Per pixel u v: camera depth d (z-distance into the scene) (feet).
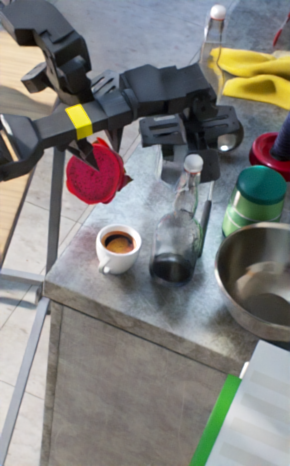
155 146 5.287
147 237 4.767
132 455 5.177
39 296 4.664
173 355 4.448
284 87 5.713
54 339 4.786
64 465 5.564
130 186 5.024
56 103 5.837
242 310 4.111
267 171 4.691
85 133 4.086
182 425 4.791
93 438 5.231
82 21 11.396
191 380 4.516
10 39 6.127
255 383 3.829
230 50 5.902
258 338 4.385
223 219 4.845
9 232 4.896
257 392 3.798
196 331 4.370
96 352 4.690
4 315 8.038
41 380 7.610
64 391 5.043
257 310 4.484
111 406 4.949
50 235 7.380
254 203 4.566
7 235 4.876
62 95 4.301
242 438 3.634
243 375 4.099
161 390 4.670
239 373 4.331
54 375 5.001
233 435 3.639
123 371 4.700
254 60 5.863
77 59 4.221
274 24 6.352
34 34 4.098
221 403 3.751
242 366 4.289
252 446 3.614
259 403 3.761
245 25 6.299
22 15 4.090
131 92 4.127
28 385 7.561
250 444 3.619
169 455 5.023
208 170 4.340
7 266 8.439
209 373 4.423
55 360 4.905
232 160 5.281
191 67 4.220
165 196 5.002
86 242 4.691
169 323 4.384
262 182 4.627
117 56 10.964
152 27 11.489
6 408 7.382
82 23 11.365
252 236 4.543
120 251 4.478
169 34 11.425
